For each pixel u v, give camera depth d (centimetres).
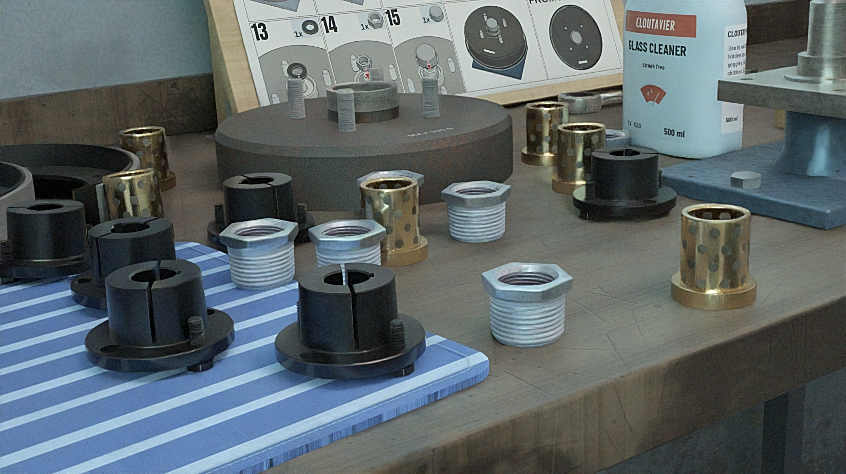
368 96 77.8
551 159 81.2
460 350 47.4
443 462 40.3
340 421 41.3
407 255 60.0
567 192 73.2
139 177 63.7
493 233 63.6
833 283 54.6
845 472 179.3
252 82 92.3
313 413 42.0
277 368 46.3
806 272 56.3
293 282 57.1
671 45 80.3
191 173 84.2
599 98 101.3
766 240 61.8
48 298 56.3
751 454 163.2
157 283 46.1
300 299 45.3
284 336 46.7
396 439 40.5
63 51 93.5
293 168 71.6
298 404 42.8
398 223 59.7
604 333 49.5
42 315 53.9
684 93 80.4
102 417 42.5
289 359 44.5
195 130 100.3
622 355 47.1
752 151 77.9
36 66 92.5
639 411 46.0
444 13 103.5
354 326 47.4
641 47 83.0
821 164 70.5
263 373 45.9
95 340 47.1
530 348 48.2
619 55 114.3
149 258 53.5
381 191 59.2
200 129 100.6
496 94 103.7
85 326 52.1
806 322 51.5
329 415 41.8
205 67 101.2
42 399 44.3
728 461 160.3
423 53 101.5
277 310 53.1
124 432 41.1
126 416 42.5
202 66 101.0
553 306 48.1
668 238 62.9
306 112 83.5
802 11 146.3
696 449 155.3
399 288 56.6
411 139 72.0
